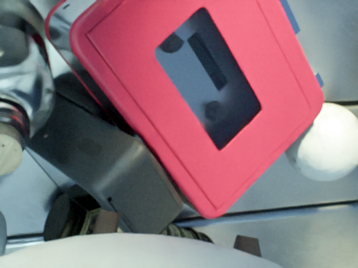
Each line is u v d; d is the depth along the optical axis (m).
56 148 0.244
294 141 0.306
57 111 0.260
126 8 0.216
